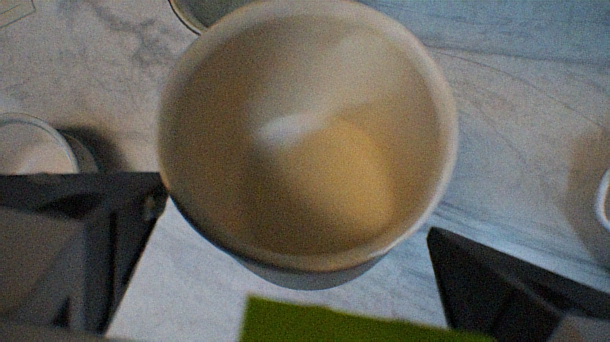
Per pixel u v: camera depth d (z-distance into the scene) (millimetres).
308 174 202
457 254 122
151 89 342
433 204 115
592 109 300
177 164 123
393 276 314
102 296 91
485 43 310
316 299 321
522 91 306
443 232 136
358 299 317
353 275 151
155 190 115
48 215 75
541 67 305
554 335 79
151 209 108
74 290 72
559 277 110
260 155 205
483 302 104
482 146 309
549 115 303
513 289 94
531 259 303
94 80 348
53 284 63
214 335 331
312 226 194
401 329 50
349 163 203
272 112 195
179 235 336
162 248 337
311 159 204
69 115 350
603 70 299
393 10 319
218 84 150
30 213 70
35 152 344
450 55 313
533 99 305
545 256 301
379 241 115
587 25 301
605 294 103
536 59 305
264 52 153
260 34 143
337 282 157
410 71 136
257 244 192
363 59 152
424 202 117
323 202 198
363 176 201
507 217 305
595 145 299
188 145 139
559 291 97
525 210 304
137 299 339
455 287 121
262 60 156
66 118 350
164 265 337
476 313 106
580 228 299
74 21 351
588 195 299
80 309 77
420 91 135
